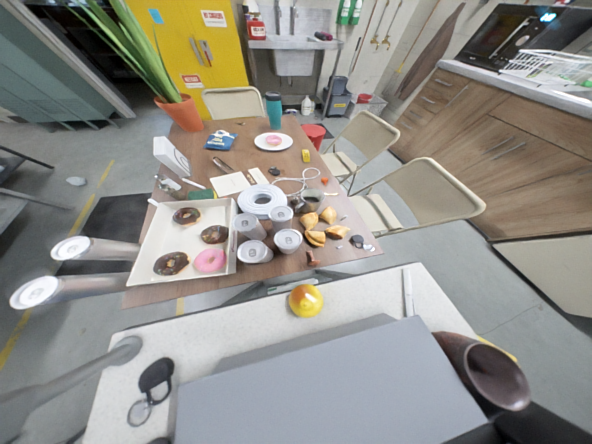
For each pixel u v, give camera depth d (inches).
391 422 5.97
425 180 25.34
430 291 10.67
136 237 44.65
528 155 36.89
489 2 47.28
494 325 36.06
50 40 55.74
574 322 37.08
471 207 20.35
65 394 27.42
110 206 50.42
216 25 51.18
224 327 9.07
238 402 6.10
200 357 8.29
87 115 68.87
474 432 5.89
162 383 7.69
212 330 8.96
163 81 21.50
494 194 44.23
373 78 89.18
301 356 6.95
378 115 95.13
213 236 16.21
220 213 18.72
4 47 47.45
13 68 51.79
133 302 13.24
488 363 7.57
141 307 35.23
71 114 67.35
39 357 29.94
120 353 7.69
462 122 46.59
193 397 6.12
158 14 46.94
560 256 35.33
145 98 99.35
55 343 31.18
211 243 15.46
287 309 9.71
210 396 6.16
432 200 24.34
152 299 13.42
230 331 8.97
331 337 8.16
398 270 11.41
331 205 20.29
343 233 16.40
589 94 35.13
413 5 64.22
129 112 81.65
